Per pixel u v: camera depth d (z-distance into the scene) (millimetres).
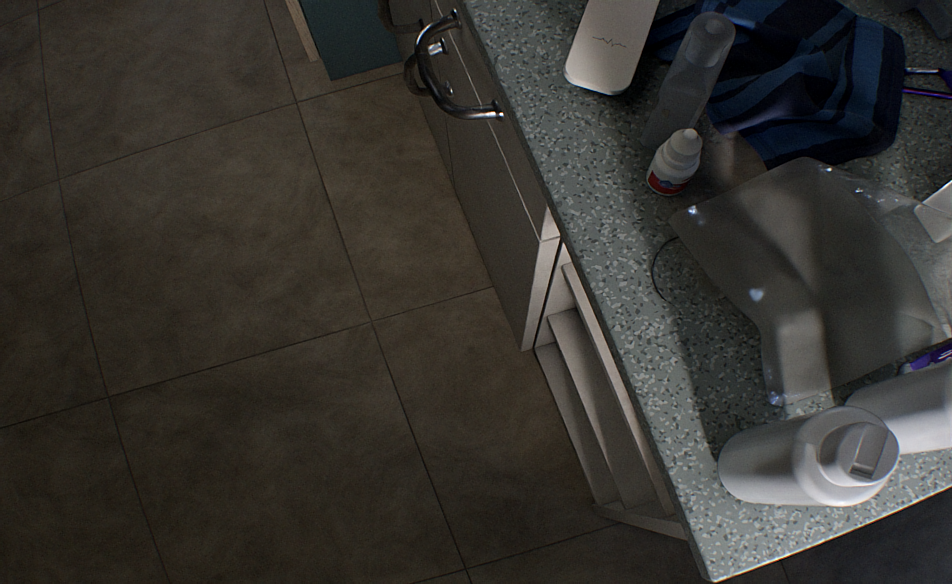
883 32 579
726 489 505
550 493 1375
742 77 575
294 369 1431
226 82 1575
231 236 1493
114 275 1476
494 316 1453
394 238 1490
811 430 370
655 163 521
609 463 1046
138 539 1353
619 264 543
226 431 1404
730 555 494
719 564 493
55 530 1354
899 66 574
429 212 1502
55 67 1594
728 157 561
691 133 482
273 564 1345
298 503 1372
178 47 1598
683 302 536
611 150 563
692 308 535
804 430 372
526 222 780
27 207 1513
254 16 1614
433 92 693
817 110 532
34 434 1400
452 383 1424
